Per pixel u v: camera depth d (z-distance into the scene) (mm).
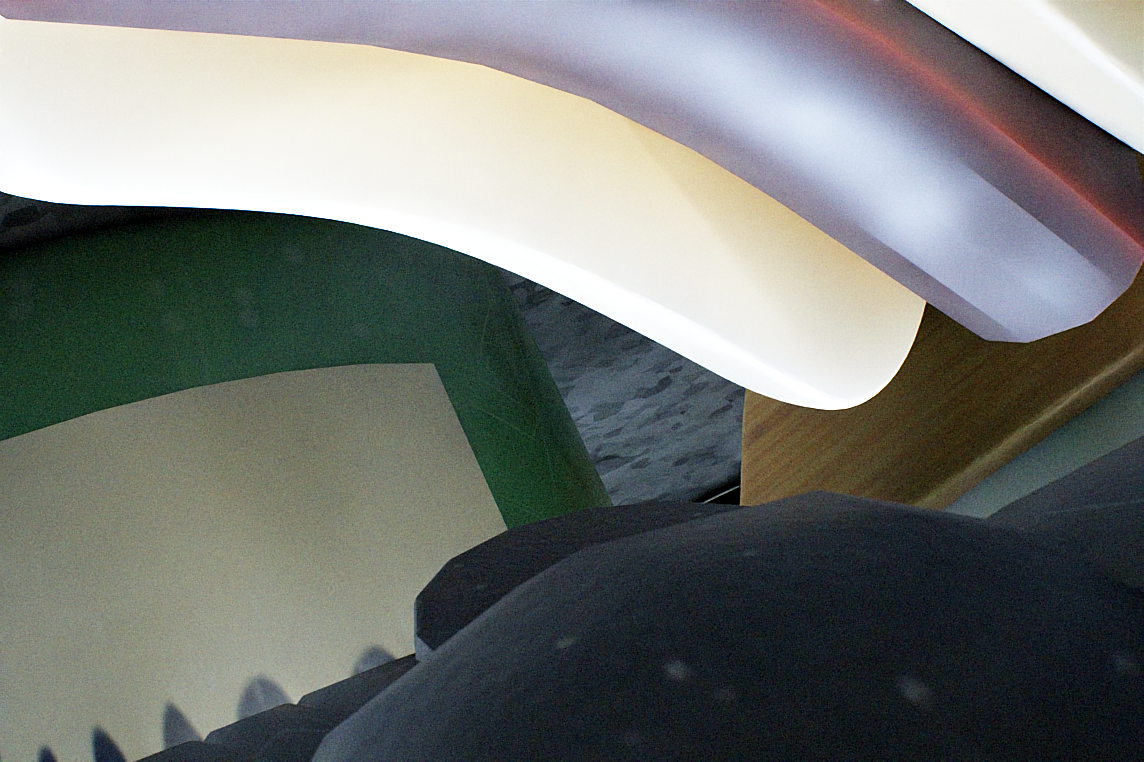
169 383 284
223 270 293
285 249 298
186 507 278
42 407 281
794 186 242
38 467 278
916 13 235
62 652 271
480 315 316
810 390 265
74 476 278
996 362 352
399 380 297
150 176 186
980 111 243
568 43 205
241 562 277
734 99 225
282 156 199
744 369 259
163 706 269
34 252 289
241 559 277
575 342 371
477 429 301
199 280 291
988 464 353
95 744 267
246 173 196
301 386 289
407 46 196
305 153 202
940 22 237
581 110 231
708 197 246
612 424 404
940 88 238
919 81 236
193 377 285
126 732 268
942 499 360
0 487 277
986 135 245
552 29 201
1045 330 270
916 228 251
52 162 177
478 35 196
